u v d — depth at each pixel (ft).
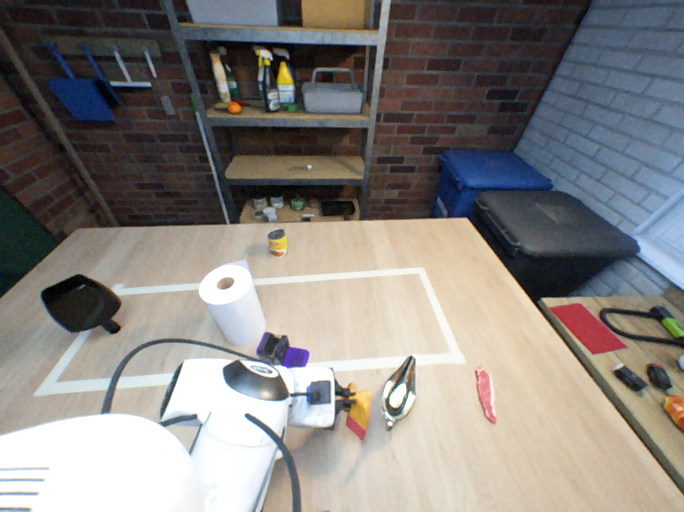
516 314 2.870
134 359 2.390
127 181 6.364
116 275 3.131
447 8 4.423
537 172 5.120
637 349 2.937
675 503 1.778
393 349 2.526
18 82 4.861
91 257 3.345
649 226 3.846
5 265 4.731
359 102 4.496
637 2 3.830
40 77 4.830
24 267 5.024
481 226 4.549
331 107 4.535
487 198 4.344
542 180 4.875
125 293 2.937
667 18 3.509
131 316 2.721
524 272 3.825
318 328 2.673
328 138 5.858
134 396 2.163
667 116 3.511
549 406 2.193
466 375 2.362
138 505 0.300
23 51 4.550
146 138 5.659
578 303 3.383
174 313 2.761
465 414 2.129
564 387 2.310
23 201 5.027
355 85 4.961
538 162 5.579
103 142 5.692
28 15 4.240
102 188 6.451
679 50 3.391
